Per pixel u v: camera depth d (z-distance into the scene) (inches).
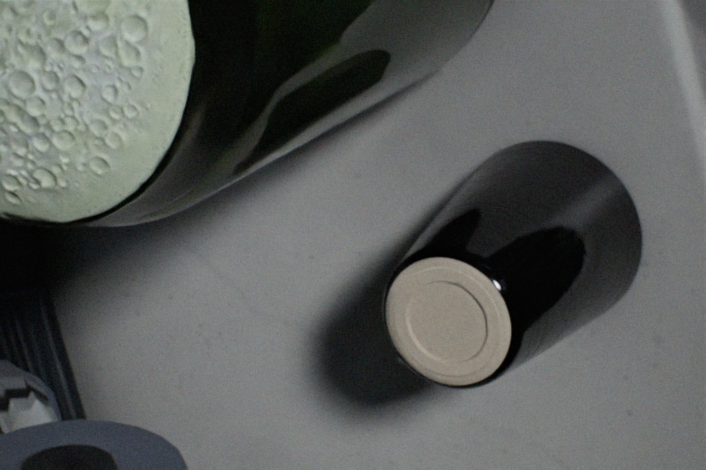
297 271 17.33
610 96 15.48
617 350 16.14
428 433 17.24
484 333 13.98
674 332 15.86
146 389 18.53
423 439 17.28
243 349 17.87
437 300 14.07
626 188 15.66
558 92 15.67
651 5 15.09
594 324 16.17
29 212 11.73
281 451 18.03
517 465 16.93
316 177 16.94
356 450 17.65
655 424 16.20
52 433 5.87
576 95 15.60
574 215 14.86
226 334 17.90
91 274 18.40
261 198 17.27
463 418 17.03
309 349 17.54
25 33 11.09
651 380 16.09
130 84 11.04
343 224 16.97
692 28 15.29
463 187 15.41
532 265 14.15
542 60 15.64
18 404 6.24
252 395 17.98
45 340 18.36
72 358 18.82
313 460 17.90
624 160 15.59
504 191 14.82
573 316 14.74
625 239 15.38
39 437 5.85
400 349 14.33
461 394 16.96
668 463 16.26
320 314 17.37
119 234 18.10
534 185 14.95
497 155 15.84
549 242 14.44
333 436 17.71
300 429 17.86
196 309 17.97
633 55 15.28
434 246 14.02
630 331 16.04
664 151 15.41
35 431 5.89
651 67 15.25
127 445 5.80
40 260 18.28
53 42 11.06
